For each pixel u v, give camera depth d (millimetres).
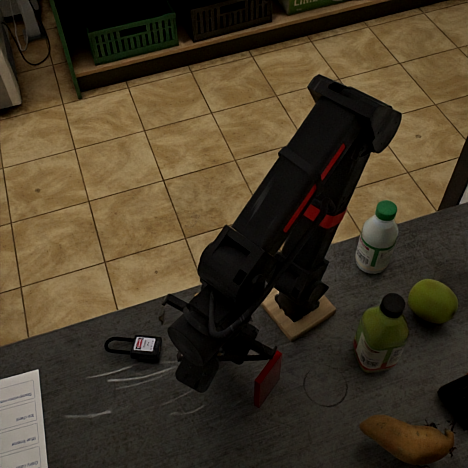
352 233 2157
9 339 1969
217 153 2441
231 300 678
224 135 2504
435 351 930
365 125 679
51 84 2775
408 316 970
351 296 998
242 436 866
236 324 679
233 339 815
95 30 2524
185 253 2143
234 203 2274
